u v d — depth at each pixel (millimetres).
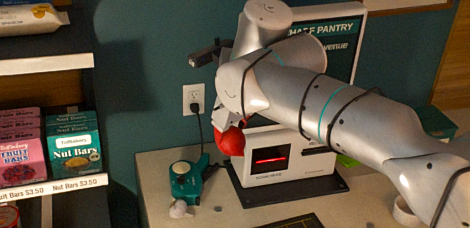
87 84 1526
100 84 1611
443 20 1832
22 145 1235
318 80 862
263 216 1561
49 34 1277
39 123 1285
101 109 1659
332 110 815
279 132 1564
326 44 1441
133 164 1810
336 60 1480
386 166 757
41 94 1539
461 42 1882
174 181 1607
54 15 1248
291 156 1611
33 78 1506
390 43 1825
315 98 840
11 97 1520
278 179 1650
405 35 1824
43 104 1558
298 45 1005
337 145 822
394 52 1851
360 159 802
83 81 1518
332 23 1409
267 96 902
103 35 1528
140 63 1608
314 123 838
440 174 689
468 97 2040
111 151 1756
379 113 775
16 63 1177
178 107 1733
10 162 1250
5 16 1216
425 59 1906
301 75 882
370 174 1733
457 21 1827
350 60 1493
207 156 1721
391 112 769
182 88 1697
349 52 1477
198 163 1690
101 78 1601
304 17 1381
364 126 777
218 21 1602
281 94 881
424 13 1795
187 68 1661
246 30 1044
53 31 1270
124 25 1529
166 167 1724
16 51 1204
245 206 1576
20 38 1254
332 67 1489
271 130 1570
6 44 1228
